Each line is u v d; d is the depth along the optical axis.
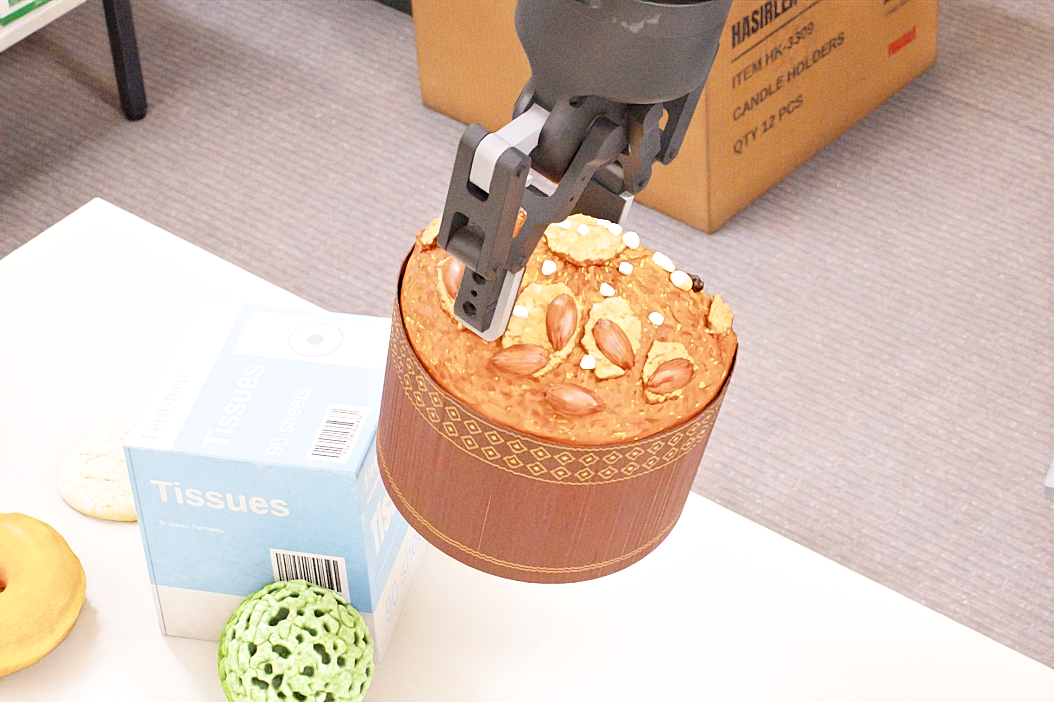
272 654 1.212
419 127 2.952
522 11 0.993
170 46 3.109
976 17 3.067
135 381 1.459
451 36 2.886
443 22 2.883
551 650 1.285
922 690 1.252
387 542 1.273
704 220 2.763
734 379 2.592
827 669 1.266
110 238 1.562
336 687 1.220
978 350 2.606
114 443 1.405
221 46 3.102
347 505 1.222
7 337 1.495
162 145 2.952
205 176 2.902
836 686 1.257
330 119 2.973
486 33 2.844
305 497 1.225
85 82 3.060
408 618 1.307
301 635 1.216
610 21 0.964
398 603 1.303
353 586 1.254
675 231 2.780
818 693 1.254
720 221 2.775
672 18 0.964
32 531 1.316
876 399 2.558
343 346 1.279
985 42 3.026
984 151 2.862
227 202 2.862
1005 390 2.558
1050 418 2.523
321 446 1.224
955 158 2.855
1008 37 3.032
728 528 1.345
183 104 3.013
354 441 1.226
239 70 3.061
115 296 1.519
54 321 1.504
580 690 1.264
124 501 1.371
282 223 2.827
